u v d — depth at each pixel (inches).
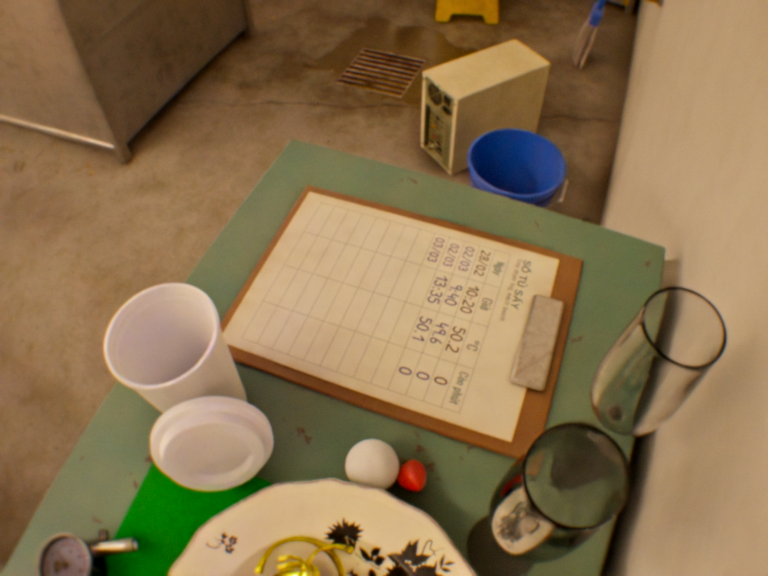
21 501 50.08
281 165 26.39
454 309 21.29
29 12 60.33
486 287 21.83
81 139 79.32
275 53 94.47
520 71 68.39
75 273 67.47
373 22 99.70
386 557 15.10
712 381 15.24
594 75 89.31
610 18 101.35
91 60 65.94
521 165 68.93
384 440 18.61
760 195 15.38
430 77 67.75
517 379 19.28
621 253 22.93
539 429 18.49
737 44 21.63
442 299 21.56
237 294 22.17
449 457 18.20
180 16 78.97
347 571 15.48
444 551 14.84
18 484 51.16
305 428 18.90
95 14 63.39
